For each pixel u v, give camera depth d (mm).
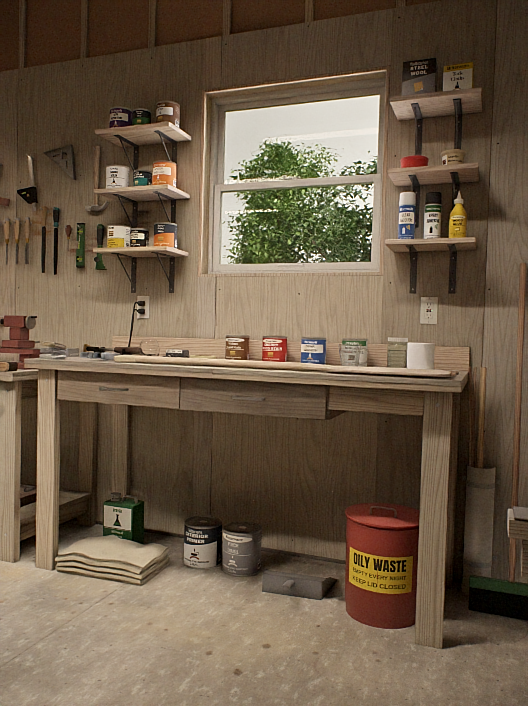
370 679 1831
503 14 2449
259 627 2136
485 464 2506
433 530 2018
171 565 2680
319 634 2098
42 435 2580
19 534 2683
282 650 1985
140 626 2119
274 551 2867
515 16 2434
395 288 2631
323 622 2186
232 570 2586
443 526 2006
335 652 1981
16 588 2400
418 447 2614
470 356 2529
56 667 1848
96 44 3156
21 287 3350
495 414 2501
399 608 2146
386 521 2156
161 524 3076
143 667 1862
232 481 2930
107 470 3182
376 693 1759
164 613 2222
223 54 2886
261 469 2875
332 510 2757
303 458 2799
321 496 2774
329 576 2606
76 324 3227
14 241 3358
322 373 2102
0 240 3393
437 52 2543
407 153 2597
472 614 2283
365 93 2775
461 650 2016
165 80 2999
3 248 3387
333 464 2750
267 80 2811
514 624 2212
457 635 2118
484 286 2503
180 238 2993
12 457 2641
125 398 2429
